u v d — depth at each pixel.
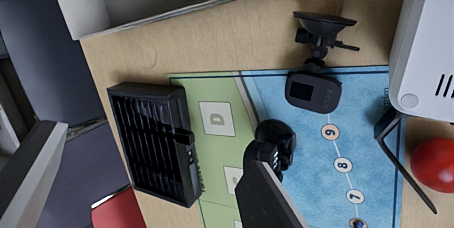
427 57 0.185
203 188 0.573
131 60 0.534
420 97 0.195
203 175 0.558
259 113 0.441
